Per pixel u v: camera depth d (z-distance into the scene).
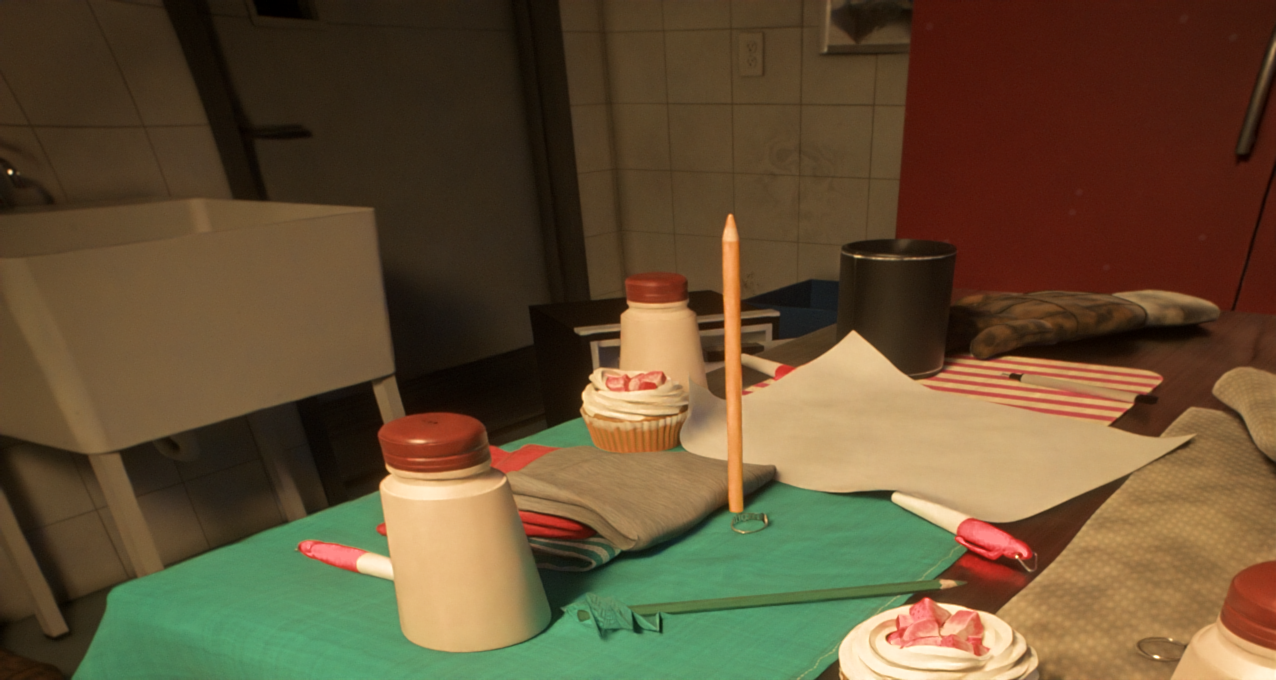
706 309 2.393
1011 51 1.856
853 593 0.480
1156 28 1.741
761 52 2.743
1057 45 1.818
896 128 2.705
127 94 1.997
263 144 2.323
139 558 1.741
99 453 1.615
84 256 1.467
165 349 1.621
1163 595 0.479
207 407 1.722
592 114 2.989
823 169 2.859
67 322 1.485
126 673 0.508
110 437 1.608
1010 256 2.069
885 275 0.745
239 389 1.756
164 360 1.627
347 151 2.497
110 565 2.297
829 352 0.789
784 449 0.672
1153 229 1.919
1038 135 1.916
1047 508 0.574
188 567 0.514
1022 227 2.026
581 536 0.521
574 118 2.938
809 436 0.695
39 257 1.422
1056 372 0.816
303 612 0.468
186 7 2.030
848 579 0.503
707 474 0.581
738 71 2.808
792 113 2.807
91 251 1.472
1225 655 0.287
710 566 0.518
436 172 2.729
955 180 2.033
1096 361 0.858
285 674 0.446
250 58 2.240
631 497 0.545
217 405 1.735
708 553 0.532
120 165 2.022
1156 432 0.695
